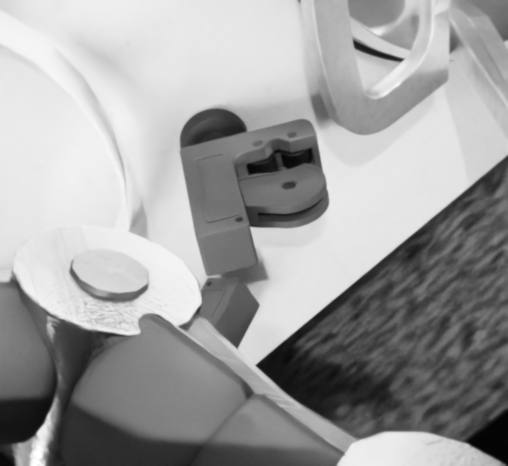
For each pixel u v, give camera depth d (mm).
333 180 391
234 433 73
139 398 76
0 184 370
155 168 376
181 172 378
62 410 82
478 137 390
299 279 416
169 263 89
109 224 387
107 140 332
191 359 77
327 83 304
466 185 402
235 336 387
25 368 79
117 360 78
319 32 293
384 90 320
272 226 330
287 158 350
